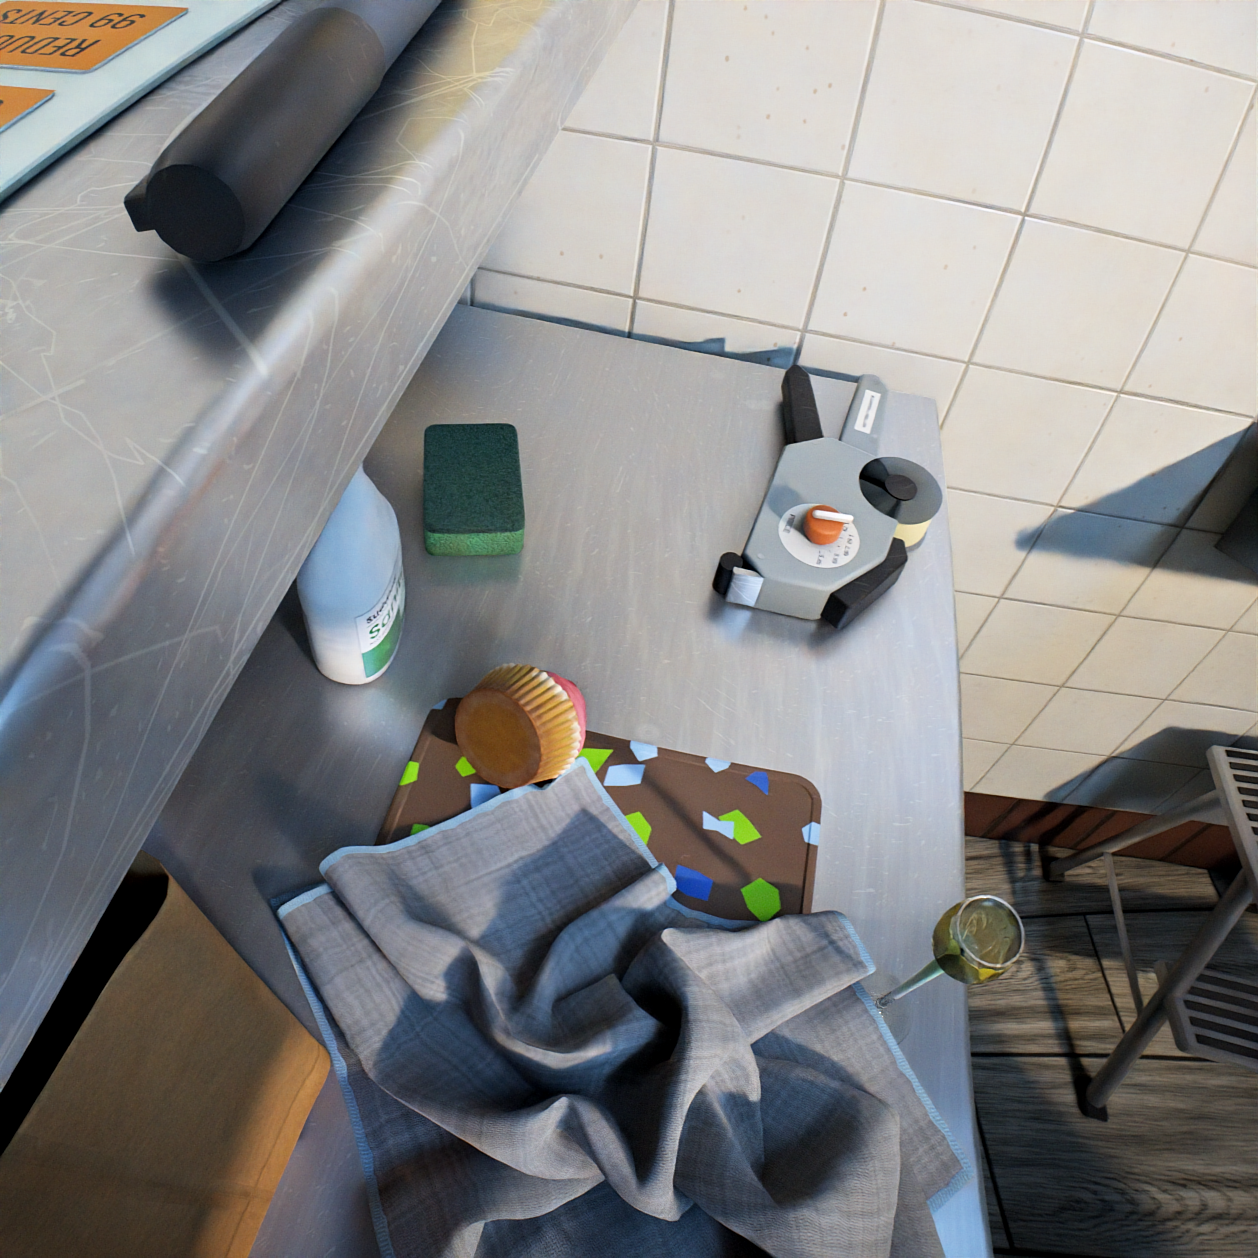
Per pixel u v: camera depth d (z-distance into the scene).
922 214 0.682
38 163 0.113
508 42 0.161
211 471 0.076
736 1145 0.270
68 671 0.058
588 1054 0.296
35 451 0.073
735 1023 0.305
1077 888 1.098
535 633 0.526
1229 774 0.827
